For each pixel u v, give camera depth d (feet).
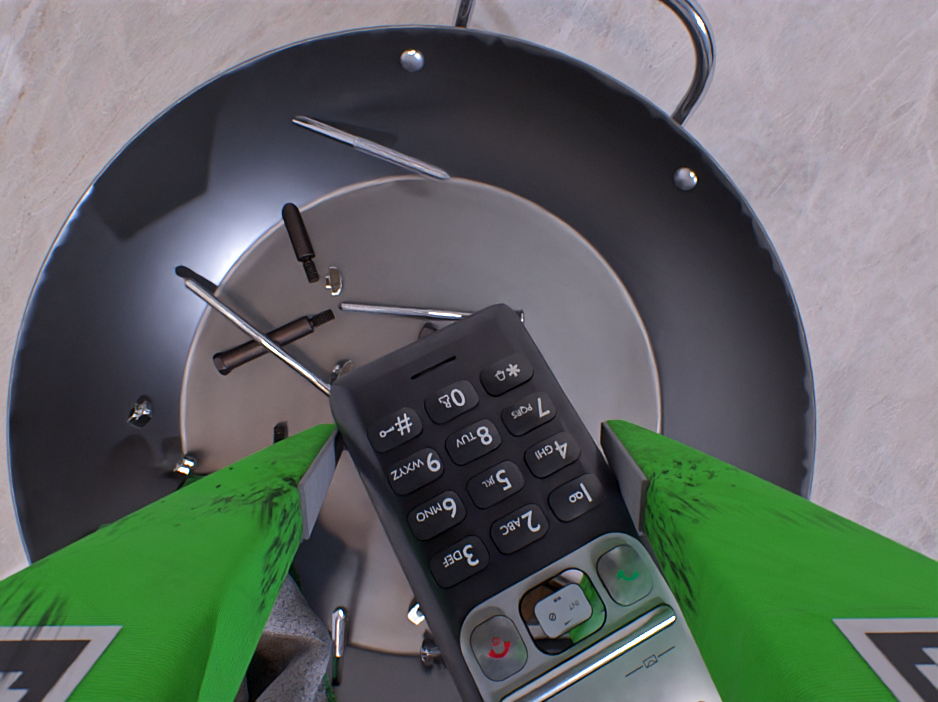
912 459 1.094
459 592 0.380
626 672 0.364
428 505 0.395
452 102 0.955
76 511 0.896
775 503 0.319
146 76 1.058
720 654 0.255
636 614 0.375
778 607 0.232
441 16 1.079
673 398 1.053
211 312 1.031
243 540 0.292
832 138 1.101
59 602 0.242
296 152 0.976
